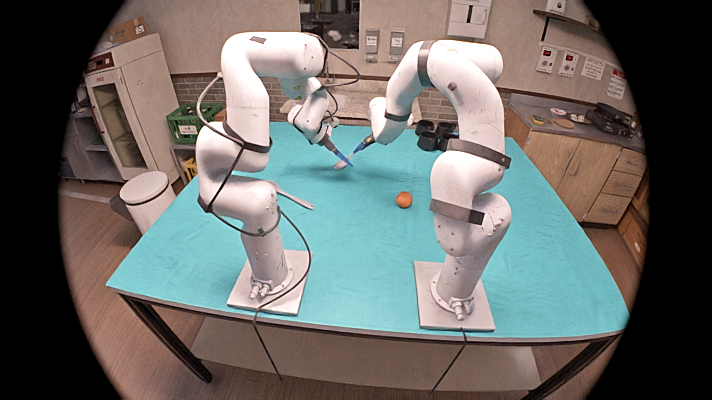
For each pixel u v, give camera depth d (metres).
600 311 0.662
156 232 0.885
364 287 0.744
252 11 1.908
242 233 0.593
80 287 1.557
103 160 2.445
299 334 1.227
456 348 1.180
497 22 1.736
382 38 1.925
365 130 1.553
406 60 0.583
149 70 1.972
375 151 1.357
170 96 2.262
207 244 0.852
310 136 0.951
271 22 1.946
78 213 2.163
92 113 1.844
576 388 1.168
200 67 2.218
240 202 0.533
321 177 1.166
